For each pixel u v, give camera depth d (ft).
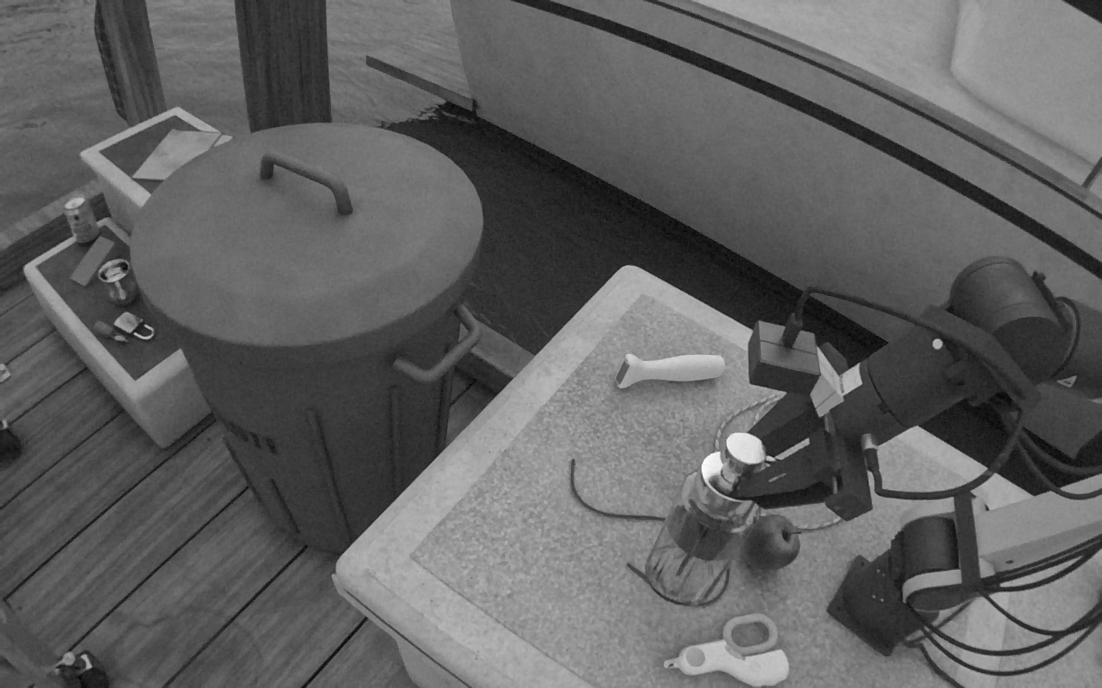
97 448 3.849
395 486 3.261
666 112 6.814
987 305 1.064
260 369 2.211
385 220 2.449
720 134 6.542
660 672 1.796
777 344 1.279
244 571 3.534
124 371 3.606
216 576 3.468
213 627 3.250
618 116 7.406
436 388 2.979
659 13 5.775
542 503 2.154
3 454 3.615
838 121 5.396
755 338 1.312
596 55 6.778
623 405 2.512
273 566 3.600
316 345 2.086
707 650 1.799
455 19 7.798
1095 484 1.405
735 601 1.997
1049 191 4.373
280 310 2.084
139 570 3.366
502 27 7.369
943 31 7.247
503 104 8.837
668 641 1.871
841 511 1.212
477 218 2.665
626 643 1.849
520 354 4.627
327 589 3.576
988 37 5.284
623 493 2.233
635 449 2.374
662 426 2.470
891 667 1.876
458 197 2.691
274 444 2.657
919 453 2.578
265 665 3.175
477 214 2.685
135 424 4.050
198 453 4.018
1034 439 6.980
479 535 2.031
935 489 2.450
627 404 2.518
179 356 3.775
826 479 1.277
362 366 2.357
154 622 3.174
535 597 1.913
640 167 8.013
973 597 1.597
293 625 3.376
